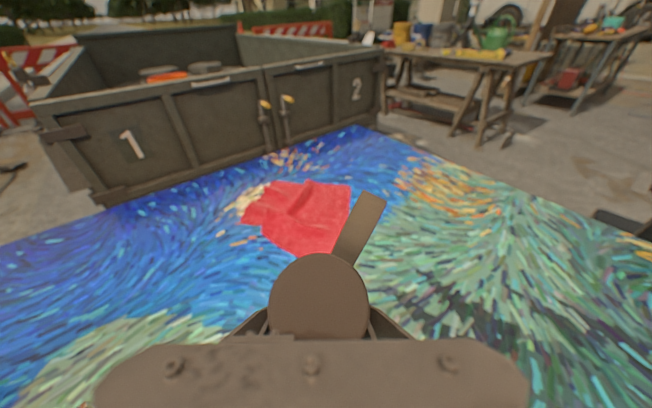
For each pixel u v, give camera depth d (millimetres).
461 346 71
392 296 480
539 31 3000
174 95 965
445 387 61
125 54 2507
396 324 118
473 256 548
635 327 417
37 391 381
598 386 356
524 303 458
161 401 59
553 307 450
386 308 462
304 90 1286
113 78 2542
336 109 1439
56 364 410
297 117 1342
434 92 2995
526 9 6767
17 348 433
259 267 549
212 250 594
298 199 696
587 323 425
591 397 347
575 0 3358
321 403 58
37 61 3353
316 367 63
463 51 2366
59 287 530
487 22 5505
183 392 60
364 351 70
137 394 60
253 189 793
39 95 791
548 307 450
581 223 613
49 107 767
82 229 675
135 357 70
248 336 80
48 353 424
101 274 552
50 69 1212
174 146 1054
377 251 570
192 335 438
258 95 1148
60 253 608
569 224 612
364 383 62
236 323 451
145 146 991
